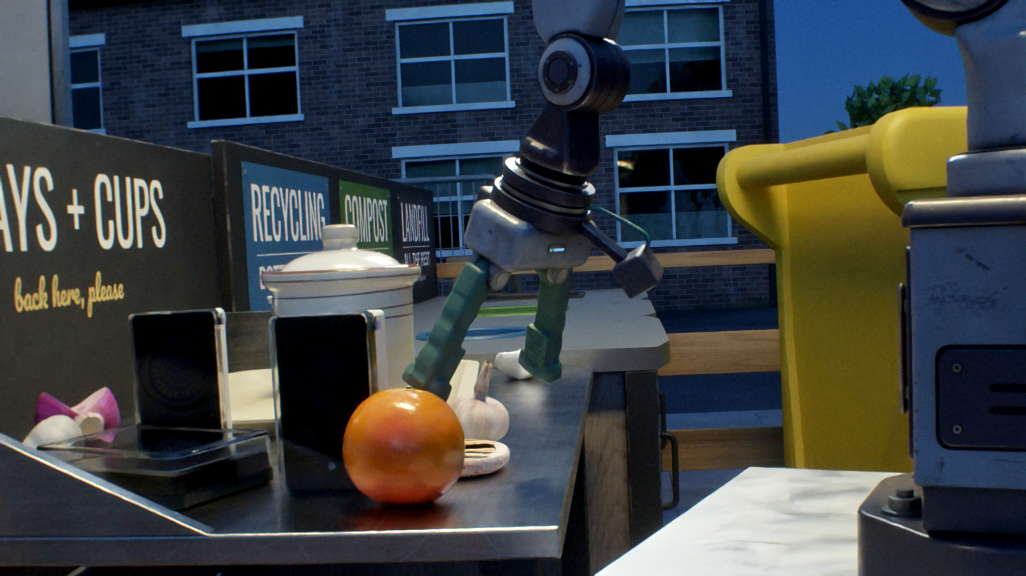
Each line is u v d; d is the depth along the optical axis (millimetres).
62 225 1067
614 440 1520
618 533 1530
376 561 667
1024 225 532
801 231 2524
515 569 670
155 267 1291
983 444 548
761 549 729
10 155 971
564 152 724
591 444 1522
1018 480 545
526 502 725
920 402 563
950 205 545
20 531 678
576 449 912
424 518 694
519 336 1746
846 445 2387
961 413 551
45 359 1026
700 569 692
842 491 877
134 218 1237
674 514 4526
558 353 851
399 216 2703
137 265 1241
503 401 1190
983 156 583
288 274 854
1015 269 536
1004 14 587
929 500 569
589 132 740
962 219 541
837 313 2381
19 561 680
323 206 2002
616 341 1592
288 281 854
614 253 742
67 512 675
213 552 672
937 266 553
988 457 550
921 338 559
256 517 712
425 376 750
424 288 3015
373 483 705
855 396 2329
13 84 2717
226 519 710
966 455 555
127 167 1221
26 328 992
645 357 1494
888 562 605
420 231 2983
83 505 674
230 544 671
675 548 742
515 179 735
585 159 739
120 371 1188
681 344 3282
